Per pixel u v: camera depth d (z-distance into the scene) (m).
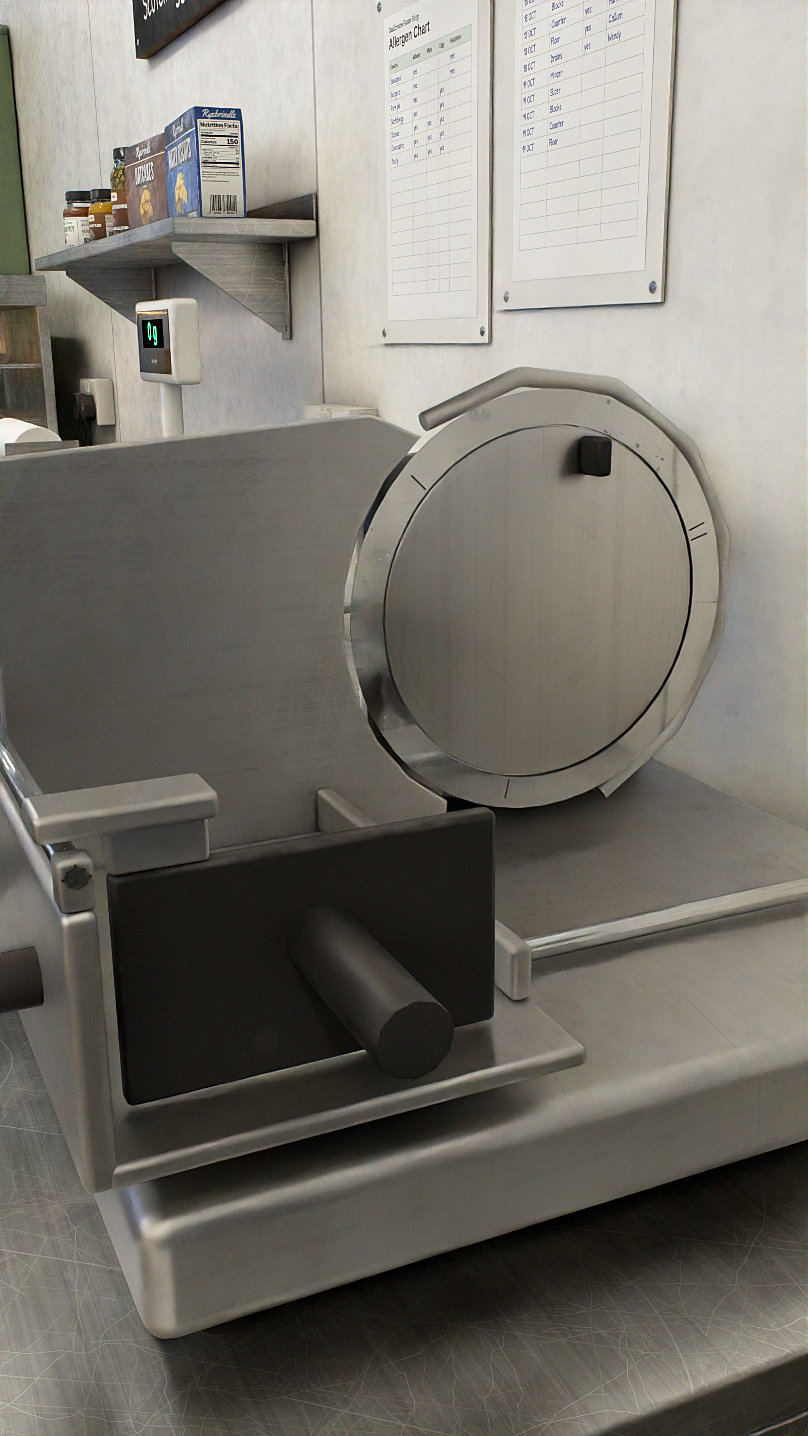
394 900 0.508
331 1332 0.527
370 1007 0.429
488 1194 0.532
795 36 0.870
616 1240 0.577
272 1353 0.516
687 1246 0.573
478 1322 0.531
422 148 1.352
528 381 0.752
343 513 0.724
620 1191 0.563
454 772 0.794
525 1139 0.535
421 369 1.428
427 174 1.349
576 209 1.115
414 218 1.388
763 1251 0.569
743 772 1.014
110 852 0.457
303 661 0.736
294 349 1.765
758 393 0.944
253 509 0.703
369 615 0.746
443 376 1.383
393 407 1.505
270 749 0.741
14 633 0.668
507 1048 0.527
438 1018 0.427
